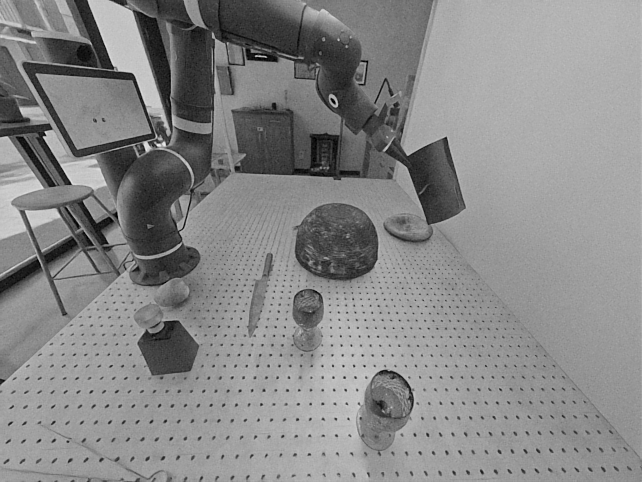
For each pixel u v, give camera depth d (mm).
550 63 577
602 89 470
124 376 470
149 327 400
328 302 665
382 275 778
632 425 412
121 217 581
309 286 716
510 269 677
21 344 1258
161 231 643
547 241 571
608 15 463
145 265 680
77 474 350
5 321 1370
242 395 452
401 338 577
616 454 404
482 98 813
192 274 735
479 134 822
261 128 3333
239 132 3355
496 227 733
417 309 660
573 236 514
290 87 3435
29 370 470
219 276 733
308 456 390
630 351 417
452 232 967
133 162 565
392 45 3190
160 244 661
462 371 515
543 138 589
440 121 1087
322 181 1581
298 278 744
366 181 1630
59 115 415
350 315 630
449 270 820
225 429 405
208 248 857
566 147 534
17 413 410
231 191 1342
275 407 438
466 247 875
